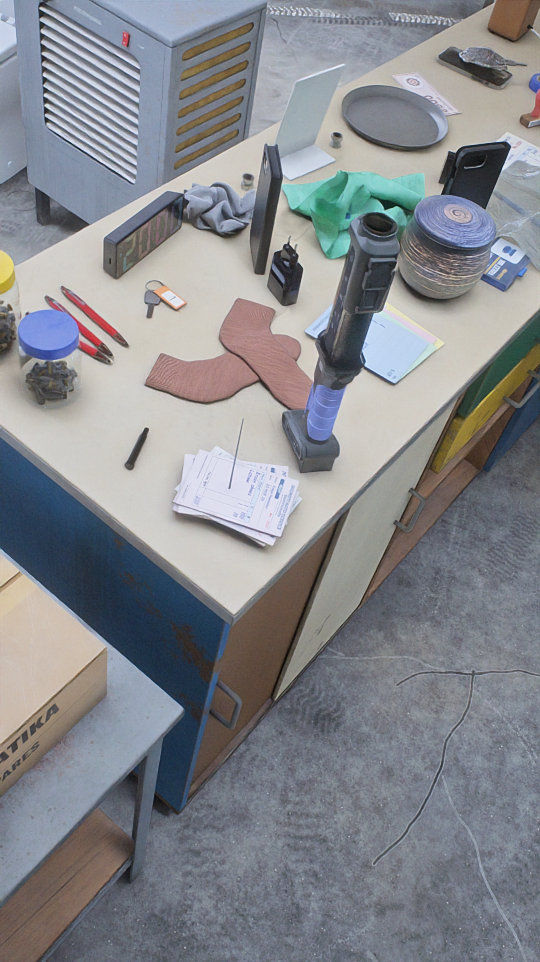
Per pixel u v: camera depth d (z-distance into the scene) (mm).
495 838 1753
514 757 1863
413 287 1305
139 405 1110
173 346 1182
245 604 962
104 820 1497
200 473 1027
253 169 1460
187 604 1059
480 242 1232
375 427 1148
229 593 965
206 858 1647
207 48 2041
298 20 3736
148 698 1035
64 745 987
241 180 1436
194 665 1153
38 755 961
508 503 2287
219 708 1393
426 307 1312
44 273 1231
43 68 2324
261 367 1160
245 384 1152
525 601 2109
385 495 1380
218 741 1572
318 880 1654
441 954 1609
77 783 964
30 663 903
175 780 1496
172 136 2125
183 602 1063
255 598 975
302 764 1784
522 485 2332
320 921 1612
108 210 2401
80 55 2130
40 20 2148
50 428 1066
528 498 2308
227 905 1604
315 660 1929
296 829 1704
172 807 1602
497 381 1454
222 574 978
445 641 2008
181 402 1124
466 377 1233
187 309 1230
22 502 1212
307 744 1811
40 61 2230
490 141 1629
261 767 1767
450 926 1641
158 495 1030
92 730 1002
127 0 1994
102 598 1227
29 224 2670
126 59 2042
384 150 1556
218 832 1679
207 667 1130
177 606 1081
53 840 925
